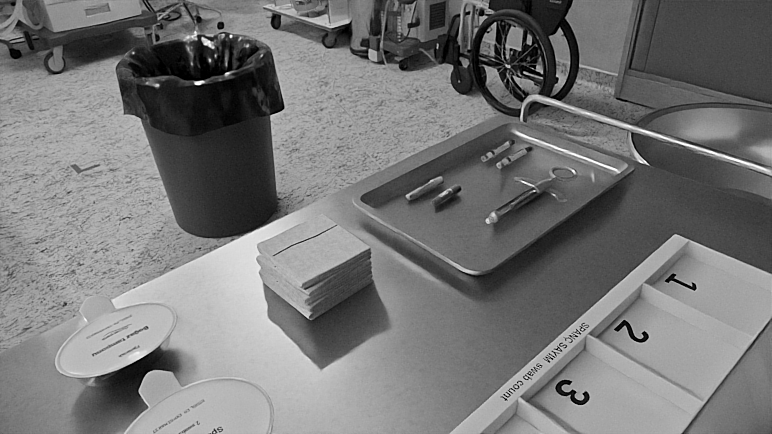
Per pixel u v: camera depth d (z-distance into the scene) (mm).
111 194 2438
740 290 514
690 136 984
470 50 3160
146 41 4146
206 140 1916
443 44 3195
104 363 441
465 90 3161
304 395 438
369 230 610
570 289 526
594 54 3147
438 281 540
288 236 533
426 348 472
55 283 1973
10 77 3617
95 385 449
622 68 2984
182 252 2094
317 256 508
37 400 442
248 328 497
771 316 465
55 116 3113
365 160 2616
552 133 741
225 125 1869
